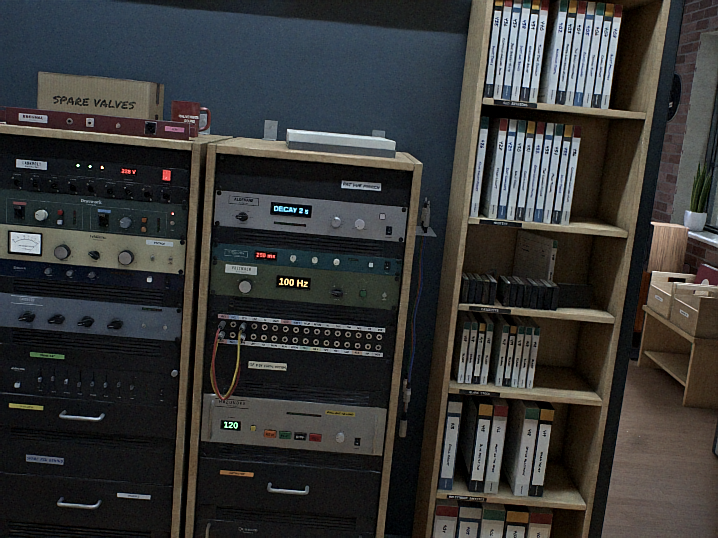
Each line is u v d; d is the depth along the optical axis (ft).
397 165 6.659
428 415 8.685
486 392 7.828
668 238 18.234
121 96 7.325
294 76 8.376
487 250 8.629
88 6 8.234
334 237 6.801
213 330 6.936
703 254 18.289
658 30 7.255
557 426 8.992
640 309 19.505
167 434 7.089
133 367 6.988
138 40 8.298
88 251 6.804
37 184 6.747
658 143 8.490
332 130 8.479
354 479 7.180
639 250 8.693
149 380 7.011
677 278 19.571
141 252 6.809
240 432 7.103
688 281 17.872
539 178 7.547
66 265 6.824
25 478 7.151
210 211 6.711
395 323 6.939
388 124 8.472
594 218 8.476
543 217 7.616
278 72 8.367
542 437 8.006
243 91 8.399
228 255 6.820
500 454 8.033
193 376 7.263
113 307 6.892
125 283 6.856
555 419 8.977
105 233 6.778
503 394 7.835
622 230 7.614
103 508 7.209
